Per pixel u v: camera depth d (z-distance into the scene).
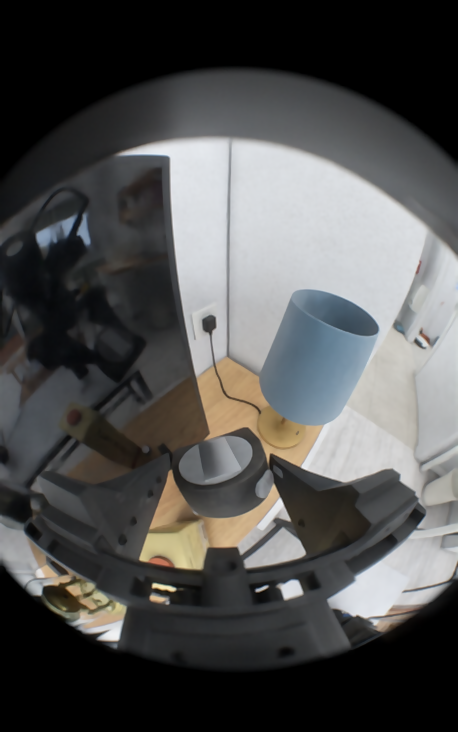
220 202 0.260
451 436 0.406
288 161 0.136
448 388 0.609
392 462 0.702
